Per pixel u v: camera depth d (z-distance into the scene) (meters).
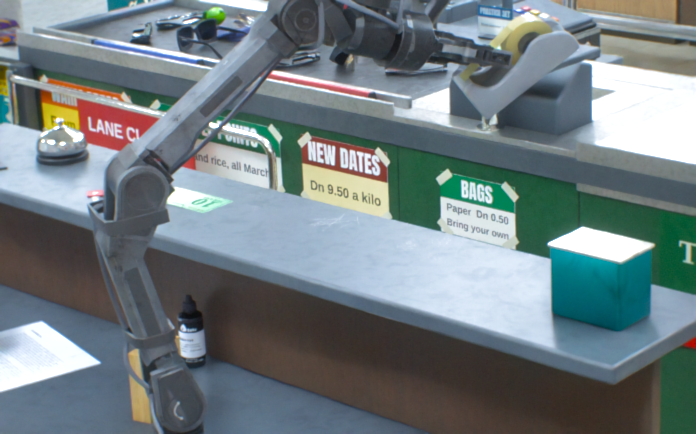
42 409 2.448
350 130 3.903
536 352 2.013
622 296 2.023
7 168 2.743
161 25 4.664
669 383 3.515
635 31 7.322
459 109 3.769
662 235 3.425
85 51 4.459
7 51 4.867
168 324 2.112
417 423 2.338
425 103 3.879
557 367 1.998
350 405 2.420
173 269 2.597
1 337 2.701
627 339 2.014
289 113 4.019
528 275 2.218
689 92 3.877
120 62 4.377
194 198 2.564
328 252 2.327
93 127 4.415
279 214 2.483
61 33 4.595
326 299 2.228
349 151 3.937
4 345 2.670
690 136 3.660
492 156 3.646
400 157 3.840
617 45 7.857
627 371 1.966
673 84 3.946
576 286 2.057
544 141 3.569
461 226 3.772
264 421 2.383
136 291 2.076
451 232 3.796
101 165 2.742
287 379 2.492
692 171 3.323
